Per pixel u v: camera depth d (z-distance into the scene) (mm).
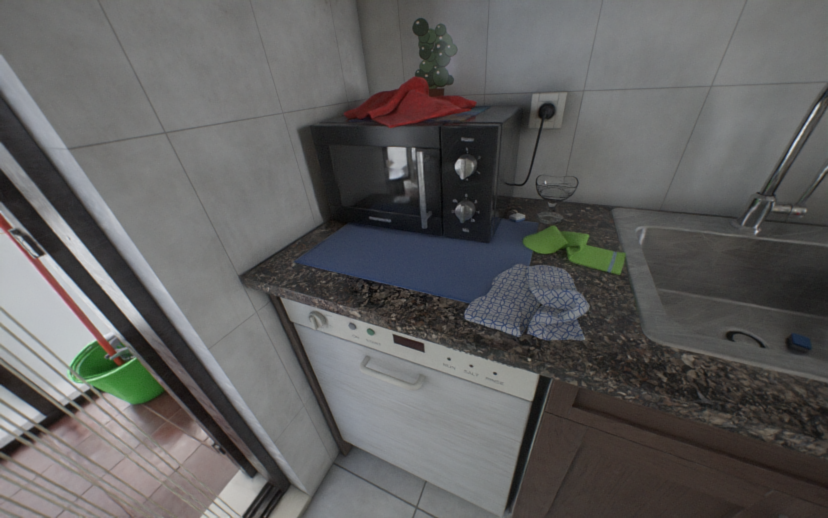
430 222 674
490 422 616
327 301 538
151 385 1364
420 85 671
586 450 538
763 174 666
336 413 953
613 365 389
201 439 1223
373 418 853
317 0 696
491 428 627
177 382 773
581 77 705
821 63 553
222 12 517
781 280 651
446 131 551
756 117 624
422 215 620
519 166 869
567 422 507
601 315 467
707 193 724
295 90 683
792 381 356
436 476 893
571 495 641
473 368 536
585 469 570
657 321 447
